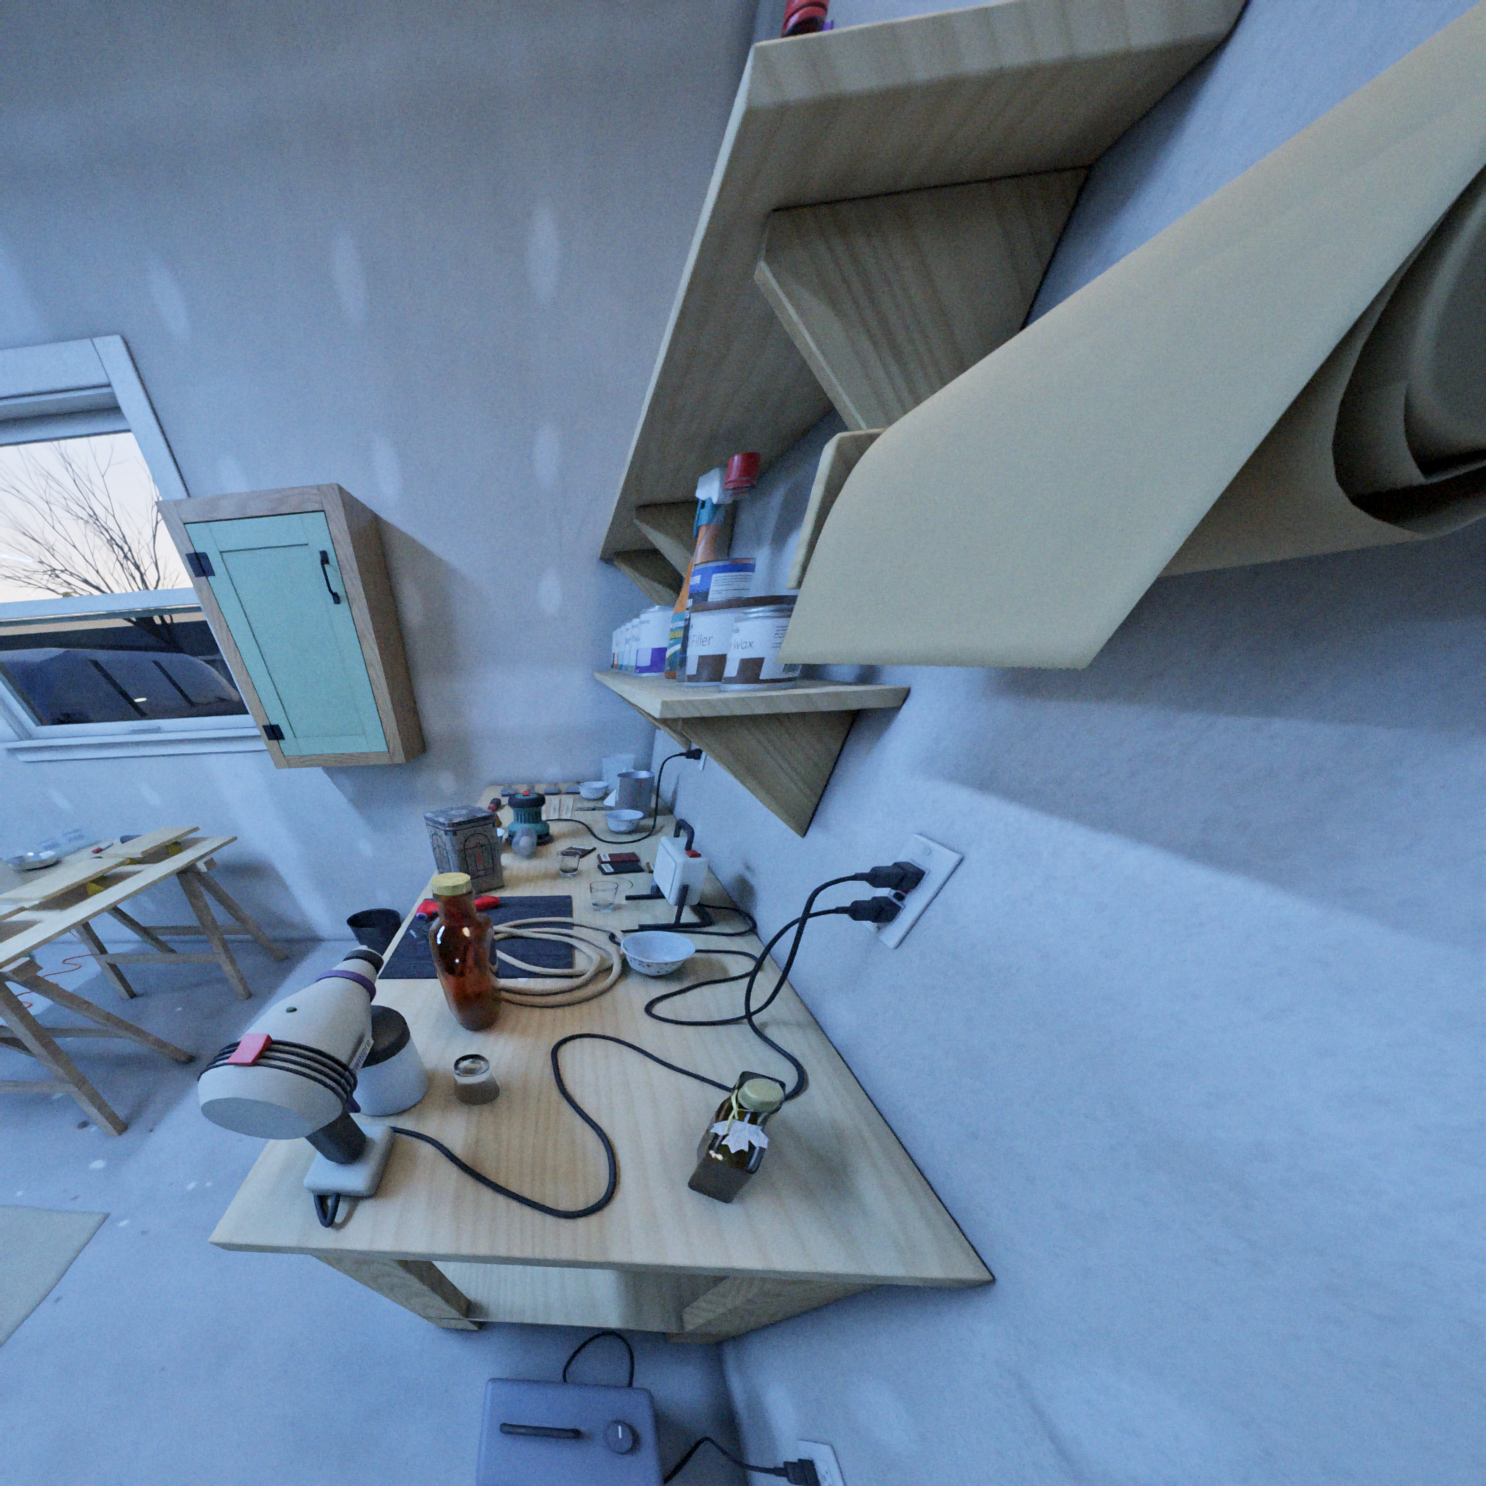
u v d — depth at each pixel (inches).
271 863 86.36
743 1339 32.80
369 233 38.48
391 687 55.60
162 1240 48.00
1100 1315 11.00
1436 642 6.79
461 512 50.42
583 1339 39.16
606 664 60.09
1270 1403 8.35
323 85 34.18
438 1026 24.44
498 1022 24.46
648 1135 18.24
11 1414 37.03
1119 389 5.51
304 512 43.96
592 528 50.78
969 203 11.59
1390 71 4.12
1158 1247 9.93
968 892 14.64
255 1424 35.77
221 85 34.38
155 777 75.02
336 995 14.68
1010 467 6.82
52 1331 41.68
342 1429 35.28
